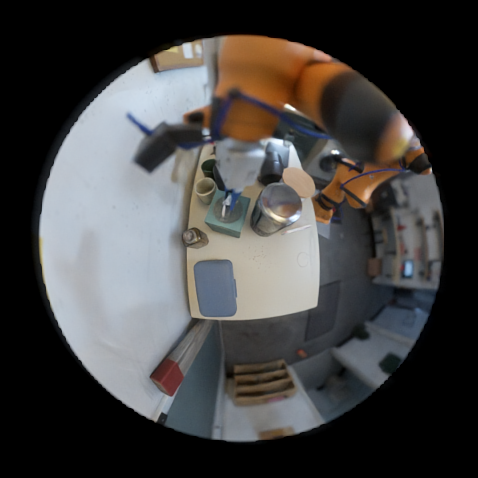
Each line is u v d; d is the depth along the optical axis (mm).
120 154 85
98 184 63
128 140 87
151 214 218
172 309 273
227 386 628
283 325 1053
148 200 201
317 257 441
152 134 61
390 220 829
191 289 396
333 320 1064
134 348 82
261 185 477
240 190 204
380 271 962
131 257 152
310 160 1106
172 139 80
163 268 267
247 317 390
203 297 326
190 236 293
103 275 80
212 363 504
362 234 1311
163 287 253
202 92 265
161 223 265
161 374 86
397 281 468
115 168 87
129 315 111
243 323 1044
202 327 349
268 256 431
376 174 162
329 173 1213
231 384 669
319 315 1077
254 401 340
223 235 434
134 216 161
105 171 69
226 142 116
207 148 504
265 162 395
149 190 198
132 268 152
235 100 53
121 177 107
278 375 711
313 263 436
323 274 1170
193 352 232
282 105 60
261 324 1049
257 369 874
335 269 1187
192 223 435
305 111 61
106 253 93
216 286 334
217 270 342
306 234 454
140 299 156
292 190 255
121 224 127
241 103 56
